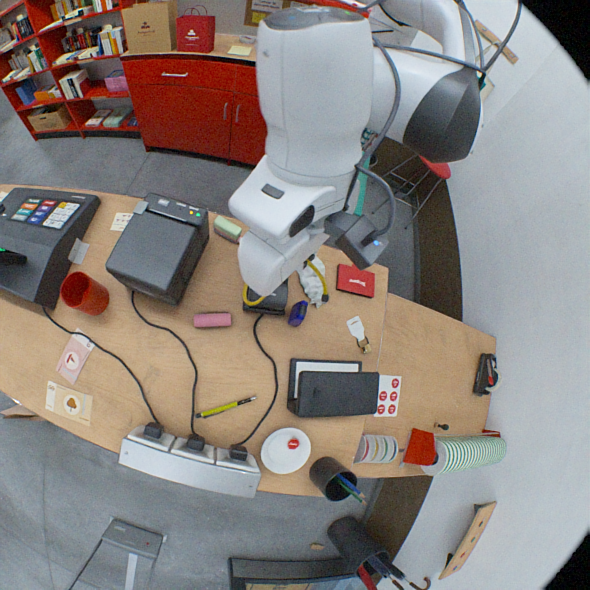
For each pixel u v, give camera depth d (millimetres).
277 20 82
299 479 505
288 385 544
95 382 513
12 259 394
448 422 711
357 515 1262
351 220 234
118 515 1143
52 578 829
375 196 1799
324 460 499
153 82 1024
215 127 1348
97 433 487
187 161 1701
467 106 91
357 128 137
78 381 508
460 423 713
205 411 518
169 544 1127
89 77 1242
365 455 573
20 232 476
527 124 462
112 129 1587
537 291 594
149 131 1447
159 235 452
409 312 784
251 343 565
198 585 1042
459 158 137
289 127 145
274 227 192
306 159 167
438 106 106
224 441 514
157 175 1654
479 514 430
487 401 744
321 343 579
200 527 1184
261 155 1518
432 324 785
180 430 511
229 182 1685
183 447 447
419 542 711
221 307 576
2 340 500
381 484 1273
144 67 912
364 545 893
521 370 622
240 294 586
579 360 298
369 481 1327
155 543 1027
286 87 117
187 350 544
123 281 489
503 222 830
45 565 870
